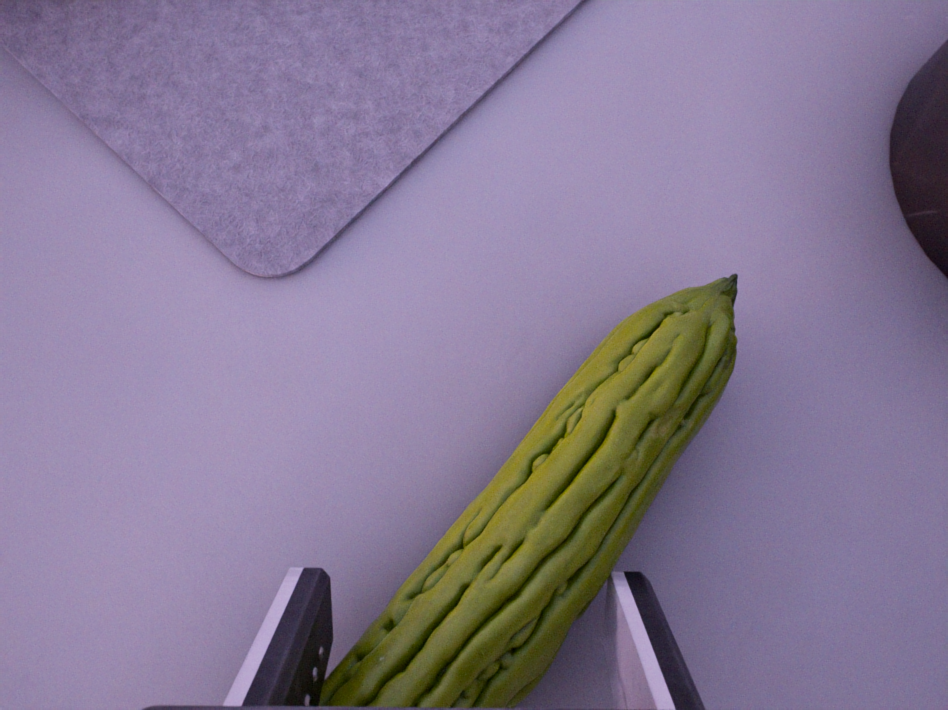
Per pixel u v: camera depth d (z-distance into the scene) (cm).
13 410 20.8
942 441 21.1
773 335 21.7
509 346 21.5
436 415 21.0
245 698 13.3
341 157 22.5
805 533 20.4
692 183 22.7
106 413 20.9
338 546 20.2
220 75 23.0
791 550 20.3
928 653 19.8
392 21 23.5
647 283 22.0
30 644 19.5
